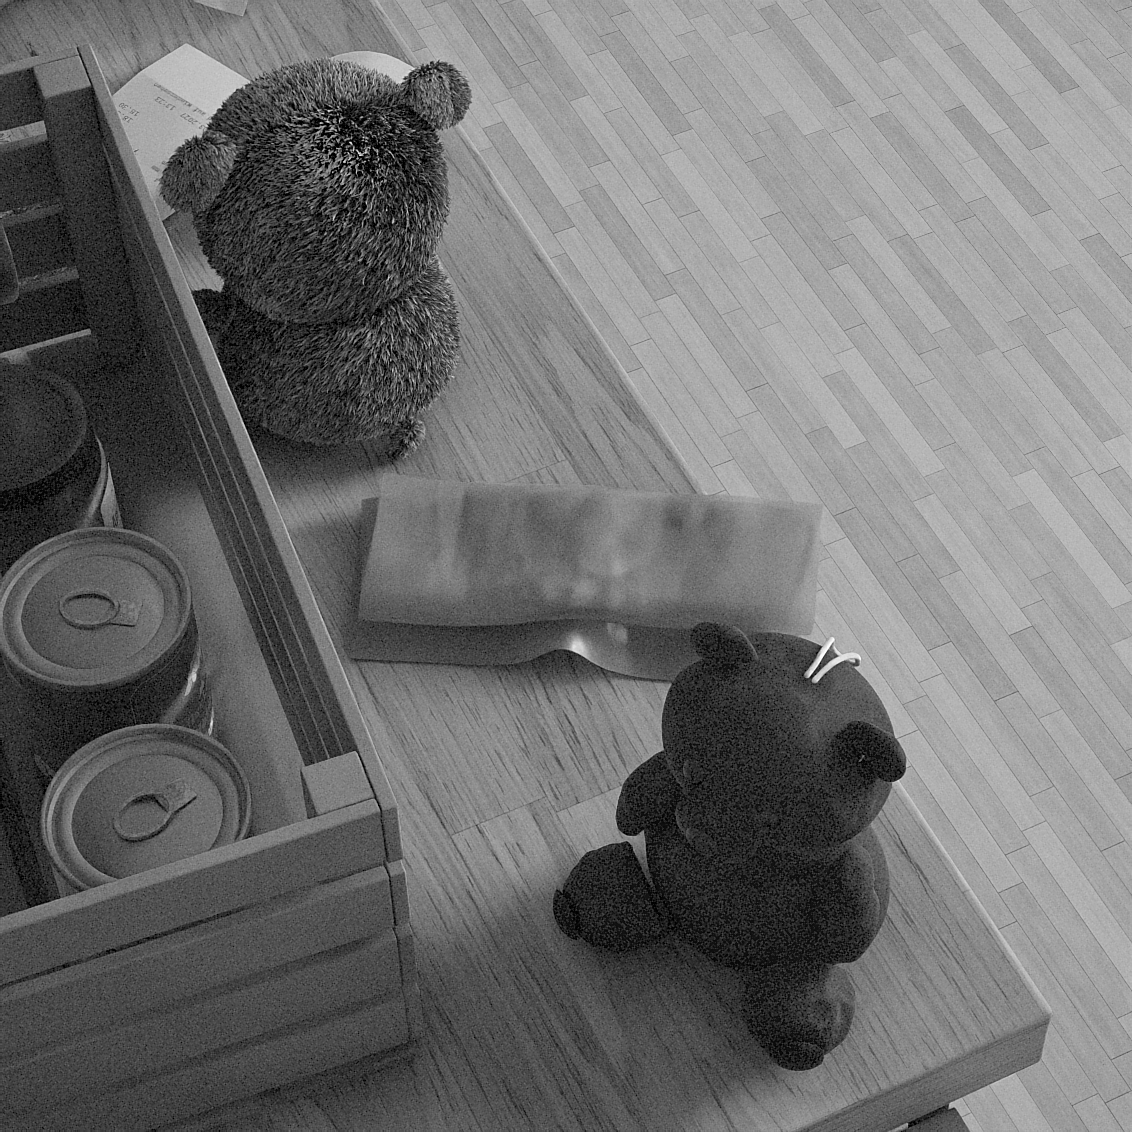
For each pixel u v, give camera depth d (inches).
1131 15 108.26
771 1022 39.33
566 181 102.98
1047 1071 79.82
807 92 105.80
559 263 100.34
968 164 103.21
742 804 37.08
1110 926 82.78
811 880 39.51
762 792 36.92
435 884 42.26
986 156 103.46
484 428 47.99
